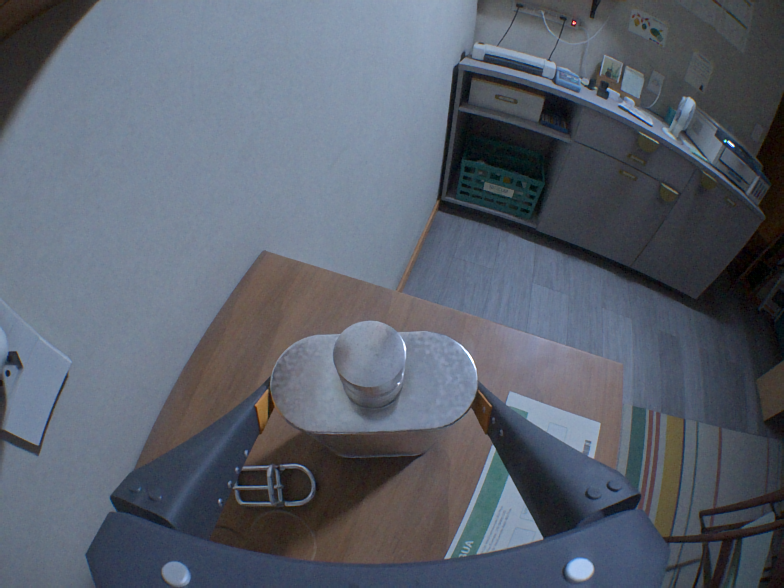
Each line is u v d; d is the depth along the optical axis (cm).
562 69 91.6
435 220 152.8
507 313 123.5
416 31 50.7
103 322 15.6
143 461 19.5
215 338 27.2
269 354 26.6
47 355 10.2
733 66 46.1
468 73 105.9
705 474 74.4
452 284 131.0
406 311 29.4
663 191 90.1
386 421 12.2
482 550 17.6
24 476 6.5
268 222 33.5
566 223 129.4
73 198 10.8
